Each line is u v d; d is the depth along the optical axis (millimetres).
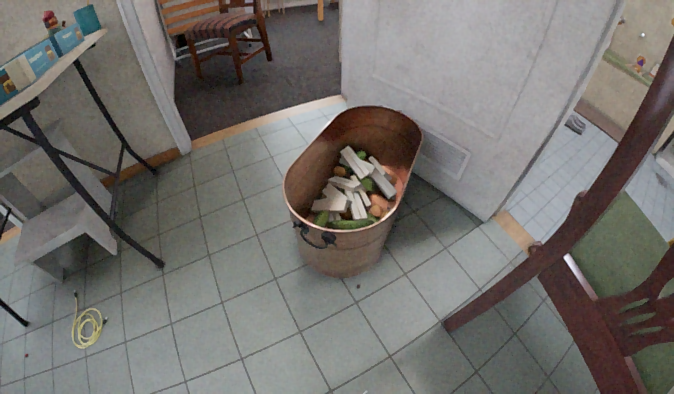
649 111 163
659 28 1211
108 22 640
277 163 1186
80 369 540
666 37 1186
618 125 1742
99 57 703
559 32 437
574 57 442
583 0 348
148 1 1381
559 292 392
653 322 194
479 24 583
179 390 570
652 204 1065
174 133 1122
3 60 434
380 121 1013
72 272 766
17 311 599
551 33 454
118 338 639
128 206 1006
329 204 942
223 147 1269
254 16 1632
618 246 353
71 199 710
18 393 400
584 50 413
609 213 421
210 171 1152
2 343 490
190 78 1915
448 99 811
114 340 631
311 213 1003
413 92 902
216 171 1152
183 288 782
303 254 838
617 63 1505
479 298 595
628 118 1617
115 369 571
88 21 531
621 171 224
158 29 1638
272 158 1209
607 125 1690
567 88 498
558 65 485
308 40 2478
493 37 577
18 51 462
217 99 1622
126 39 727
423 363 654
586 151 1375
